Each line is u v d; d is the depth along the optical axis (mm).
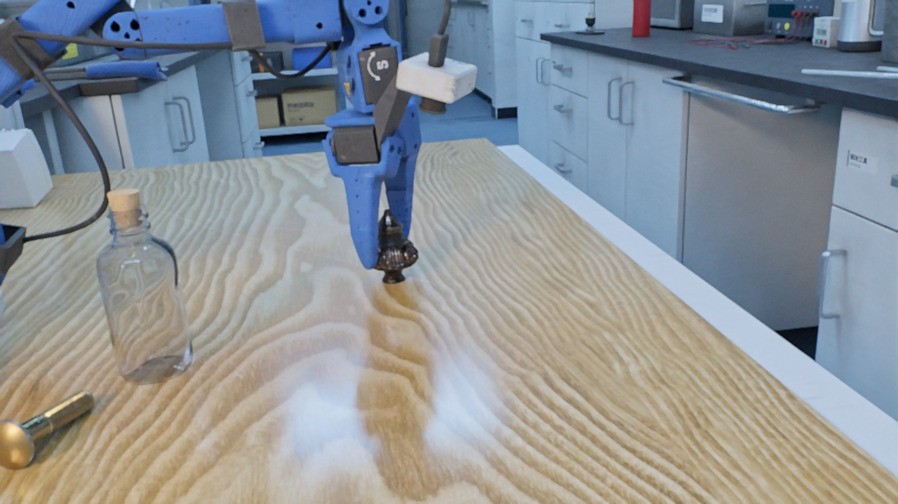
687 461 319
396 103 463
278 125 5360
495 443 339
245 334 464
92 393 404
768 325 1991
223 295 528
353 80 478
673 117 1825
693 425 344
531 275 531
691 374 387
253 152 3323
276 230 668
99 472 335
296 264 581
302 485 318
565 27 3115
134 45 405
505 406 368
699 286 504
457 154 930
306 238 641
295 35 453
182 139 1918
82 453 350
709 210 1867
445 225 654
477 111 6366
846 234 1224
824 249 1944
